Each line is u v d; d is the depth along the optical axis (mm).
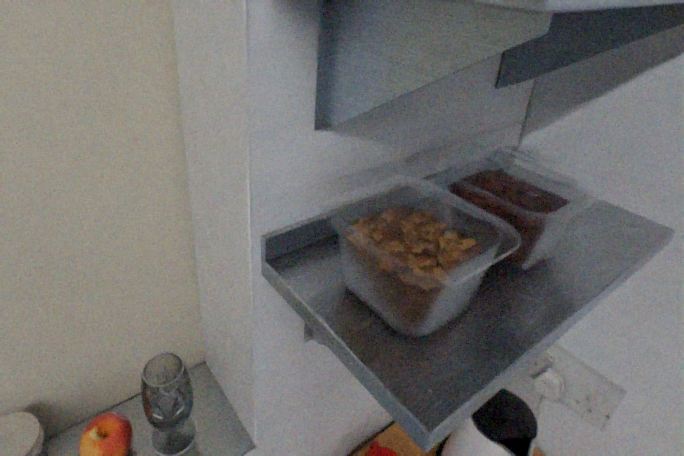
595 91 726
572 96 758
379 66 432
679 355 714
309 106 518
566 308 496
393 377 408
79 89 573
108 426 683
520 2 218
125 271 720
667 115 654
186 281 802
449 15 353
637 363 771
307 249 580
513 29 313
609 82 706
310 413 799
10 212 581
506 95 766
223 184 570
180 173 709
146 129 648
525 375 973
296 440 808
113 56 582
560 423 927
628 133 701
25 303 641
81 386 756
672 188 669
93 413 795
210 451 722
